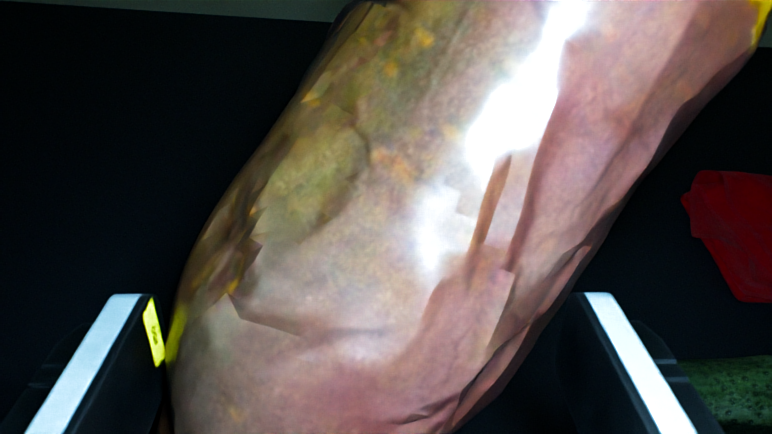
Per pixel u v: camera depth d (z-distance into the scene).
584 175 0.087
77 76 0.623
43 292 0.446
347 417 0.087
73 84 0.614
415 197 0.086
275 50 0.673
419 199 0.086
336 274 0.088
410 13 0.095
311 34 0.698
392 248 0.086
